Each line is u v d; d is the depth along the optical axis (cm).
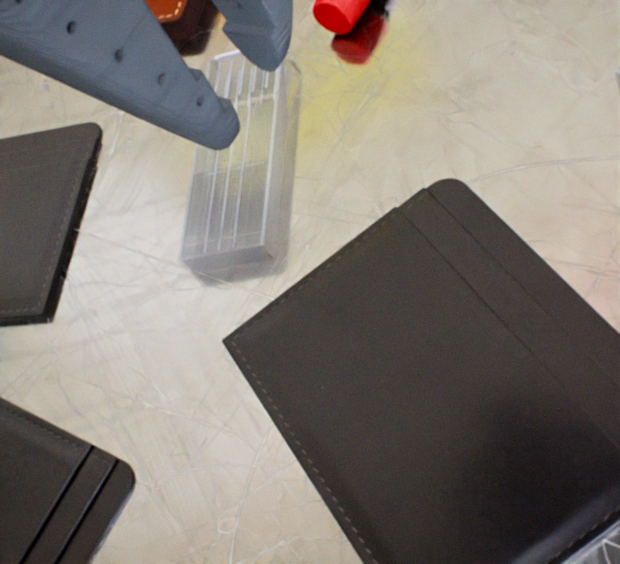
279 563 22.2
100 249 29.6
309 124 28.8
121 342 27.4
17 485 25.9
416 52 28.5
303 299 25.3
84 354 27.7
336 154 27.8
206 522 23.4
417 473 21.6
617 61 25.5
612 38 25.9
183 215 29.0
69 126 33.1
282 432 23.5
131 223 29.7
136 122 32.0
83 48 13.3
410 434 22.1
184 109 15.4
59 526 24.8
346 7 29.1
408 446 22.0
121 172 31.0
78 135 32.7
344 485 22.2
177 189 29.6
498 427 21.4
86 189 31.3
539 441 20.8
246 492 23.4
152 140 31.2
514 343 22.2
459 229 24.5
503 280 23.3
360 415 22.9
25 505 25.5
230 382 25.2
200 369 25.8
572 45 26.3
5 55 13.8
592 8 26.7
